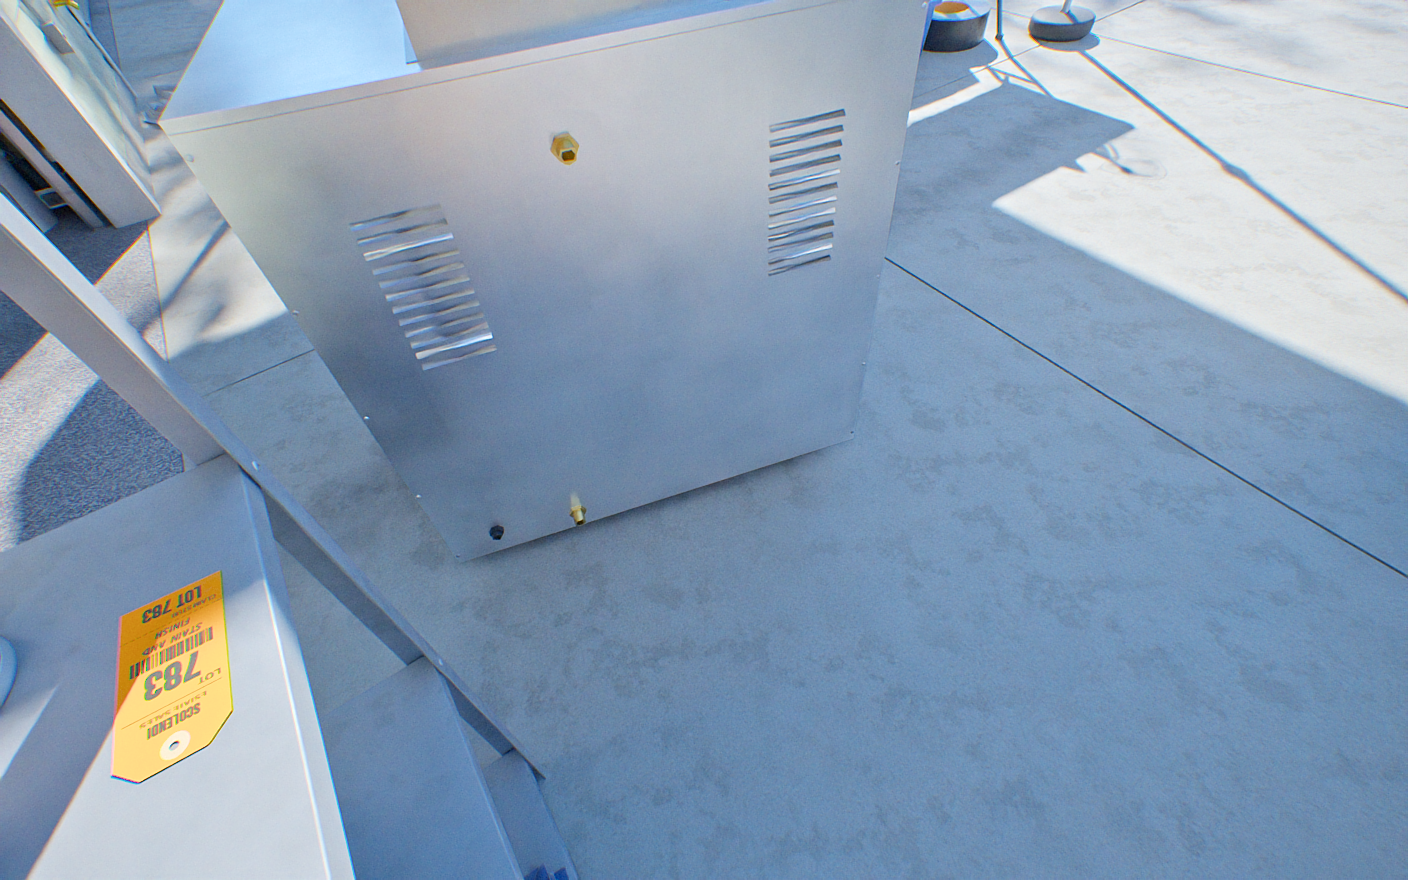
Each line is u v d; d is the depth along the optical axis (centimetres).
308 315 95.0
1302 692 123.6
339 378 104.2
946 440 169.2
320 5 99.8
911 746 122.1
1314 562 140.1
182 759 36.6
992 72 315.9
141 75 408.9
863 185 109.9
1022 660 130.9
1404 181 228.1
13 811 35.7
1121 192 238.5
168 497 49.4
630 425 133.9
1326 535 143.9
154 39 456.7
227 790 35.3
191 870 33.0
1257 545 143.4
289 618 44.2
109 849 34.0
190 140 75.5
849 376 145.3
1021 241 223.5
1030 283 208.3
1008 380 181.3
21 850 34.4
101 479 183.9
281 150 79.0
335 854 33.8
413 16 76.6
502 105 83.3
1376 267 200.3
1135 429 166.7
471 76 79.8
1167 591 138.0
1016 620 136.4
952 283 211.3
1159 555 143.5
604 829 117.2
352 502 171.1
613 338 116.4
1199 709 122.7
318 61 82.9
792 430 152.8
